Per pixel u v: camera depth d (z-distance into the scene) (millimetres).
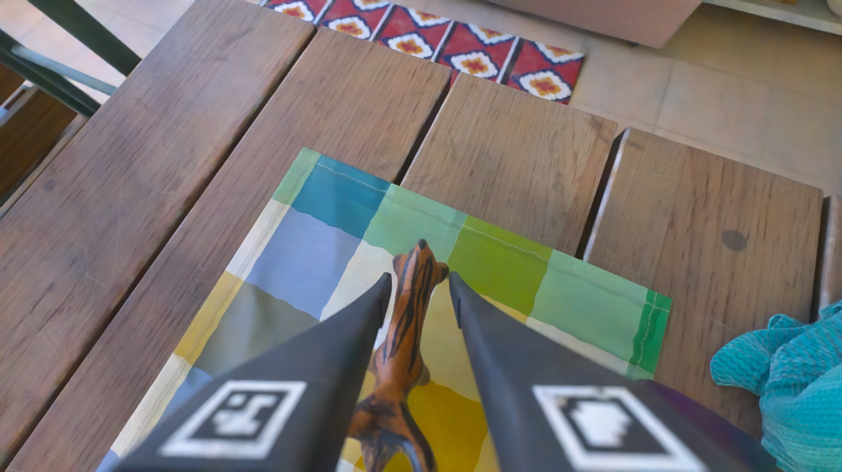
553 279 181
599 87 1105
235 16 264
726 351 161
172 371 178
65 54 1313
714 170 197
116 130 234
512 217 195
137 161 225
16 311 196
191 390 175
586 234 197
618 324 172
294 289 189
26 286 200
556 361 71
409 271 141
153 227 208
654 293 176
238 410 58
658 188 195
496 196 200
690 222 187
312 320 182
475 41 1196
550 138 210
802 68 1079
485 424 161
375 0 1292
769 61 1096
